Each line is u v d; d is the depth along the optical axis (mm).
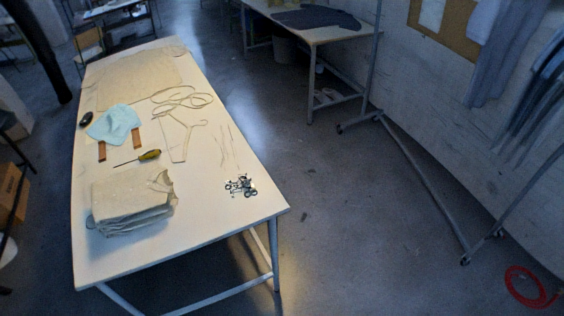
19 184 1964
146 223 950
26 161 2160
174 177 1117
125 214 886
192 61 1826
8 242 1668
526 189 1263
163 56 1907
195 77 1668
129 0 3866
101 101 1535
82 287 773
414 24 2048
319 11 2666
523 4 1005
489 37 1042
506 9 961
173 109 1432
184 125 1338
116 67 1851
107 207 900
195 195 1055
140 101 1512
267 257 1505
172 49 1985
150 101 1506
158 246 901
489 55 1109
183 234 937
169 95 1539
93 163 1175
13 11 2326
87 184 1086
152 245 902
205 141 1263
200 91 1554
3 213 1760
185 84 1615
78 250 863
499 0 912
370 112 2619
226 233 944
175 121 1370
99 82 1710
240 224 968
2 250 1547
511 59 1275
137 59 1911
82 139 1298
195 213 998
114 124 1331
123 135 1295
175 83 1621
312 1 2875
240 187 1071
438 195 1932
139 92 1572
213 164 1165
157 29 4800
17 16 2358
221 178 1113
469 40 1647
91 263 833
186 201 1035
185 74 1701
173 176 1121
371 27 2388
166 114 1392
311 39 2139
